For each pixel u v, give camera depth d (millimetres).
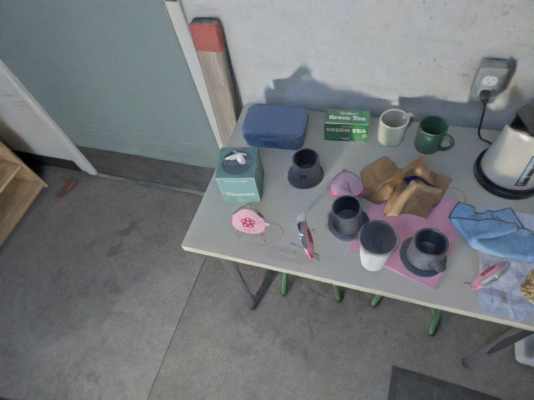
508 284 934
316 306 1702
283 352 1615
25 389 1669
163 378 1620
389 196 1040
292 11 1060
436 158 1160
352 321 1649
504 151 981
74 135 1987
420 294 946
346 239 1038
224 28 1170
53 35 1411
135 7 1201
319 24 1070
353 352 1583
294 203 1134
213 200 1176
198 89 1411
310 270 1013
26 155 2343
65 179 2298
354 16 1022
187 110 1553
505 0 893
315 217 1099
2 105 1933
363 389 1507
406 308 1652
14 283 1956
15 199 2199
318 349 1605
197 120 1589
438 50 1037
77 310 1834
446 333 1580
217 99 1346
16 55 1571
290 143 1211
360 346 1592
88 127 1882
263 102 1386
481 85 1039
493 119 1174
